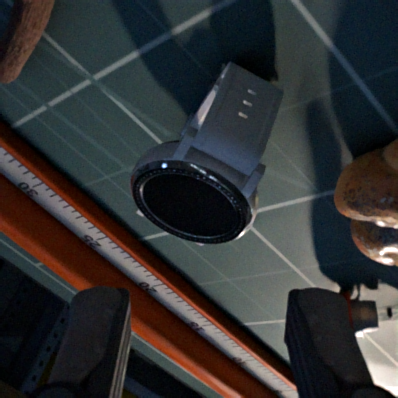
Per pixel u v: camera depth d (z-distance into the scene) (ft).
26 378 5.844
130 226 1.161
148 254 1.202
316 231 0.976
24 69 0.892
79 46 0.816
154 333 1.307
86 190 1.109
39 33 0.774
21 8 0.729
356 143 0.791
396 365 1.267
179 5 0.707
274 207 0.962
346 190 0.771
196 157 0.665
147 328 1.296
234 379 1.445
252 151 0.659
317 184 0.883
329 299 0.456
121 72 0.830
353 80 0.710
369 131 0.766
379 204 0.730
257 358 1.396
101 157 1.009
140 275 1.236
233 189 0.669
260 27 0.694
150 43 0.770
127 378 6.631
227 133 0.656
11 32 0.772
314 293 0.462
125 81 0.842
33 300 7.563
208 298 1.298
